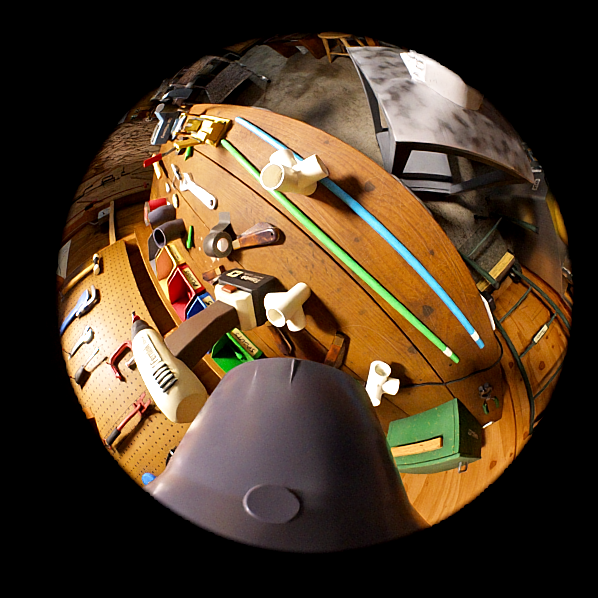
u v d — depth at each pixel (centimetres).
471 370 19.4
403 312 20.5
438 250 16.2
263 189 21.8
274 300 23.4
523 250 33.8
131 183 53.0
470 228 66.3
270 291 27.2
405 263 18.8
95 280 18.9
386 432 39.9
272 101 67.7
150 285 48.1
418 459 17.3
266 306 24.2
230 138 18.7
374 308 23.3
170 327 47.4
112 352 18.7
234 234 27.9
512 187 21.2
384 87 9.8
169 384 8.8
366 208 17.9
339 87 48.7
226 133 18.3
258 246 26.8
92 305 15.7
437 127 11.2
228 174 22.5
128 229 45.6
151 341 12.4
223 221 27.5
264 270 28.5
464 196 59.5
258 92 62.0
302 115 71.8
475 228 64.2
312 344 31.9
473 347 18.0
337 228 20.5
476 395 20.3
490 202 49.3
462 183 36.8
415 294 19.8
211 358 45.0
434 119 10.4
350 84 44.3
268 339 37.4
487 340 16.2
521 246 34.6
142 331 13.2
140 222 54.0
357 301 23.9
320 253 23.0
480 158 10.6
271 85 55.6
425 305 19.8
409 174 52.8
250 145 18.6
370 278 20.7
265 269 28.4
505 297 59.1
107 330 19.8
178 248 40.4
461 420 17.9
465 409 21.8
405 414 31.7
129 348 25.3
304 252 23.9
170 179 30.2
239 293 23.2
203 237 32.3
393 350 25.0
